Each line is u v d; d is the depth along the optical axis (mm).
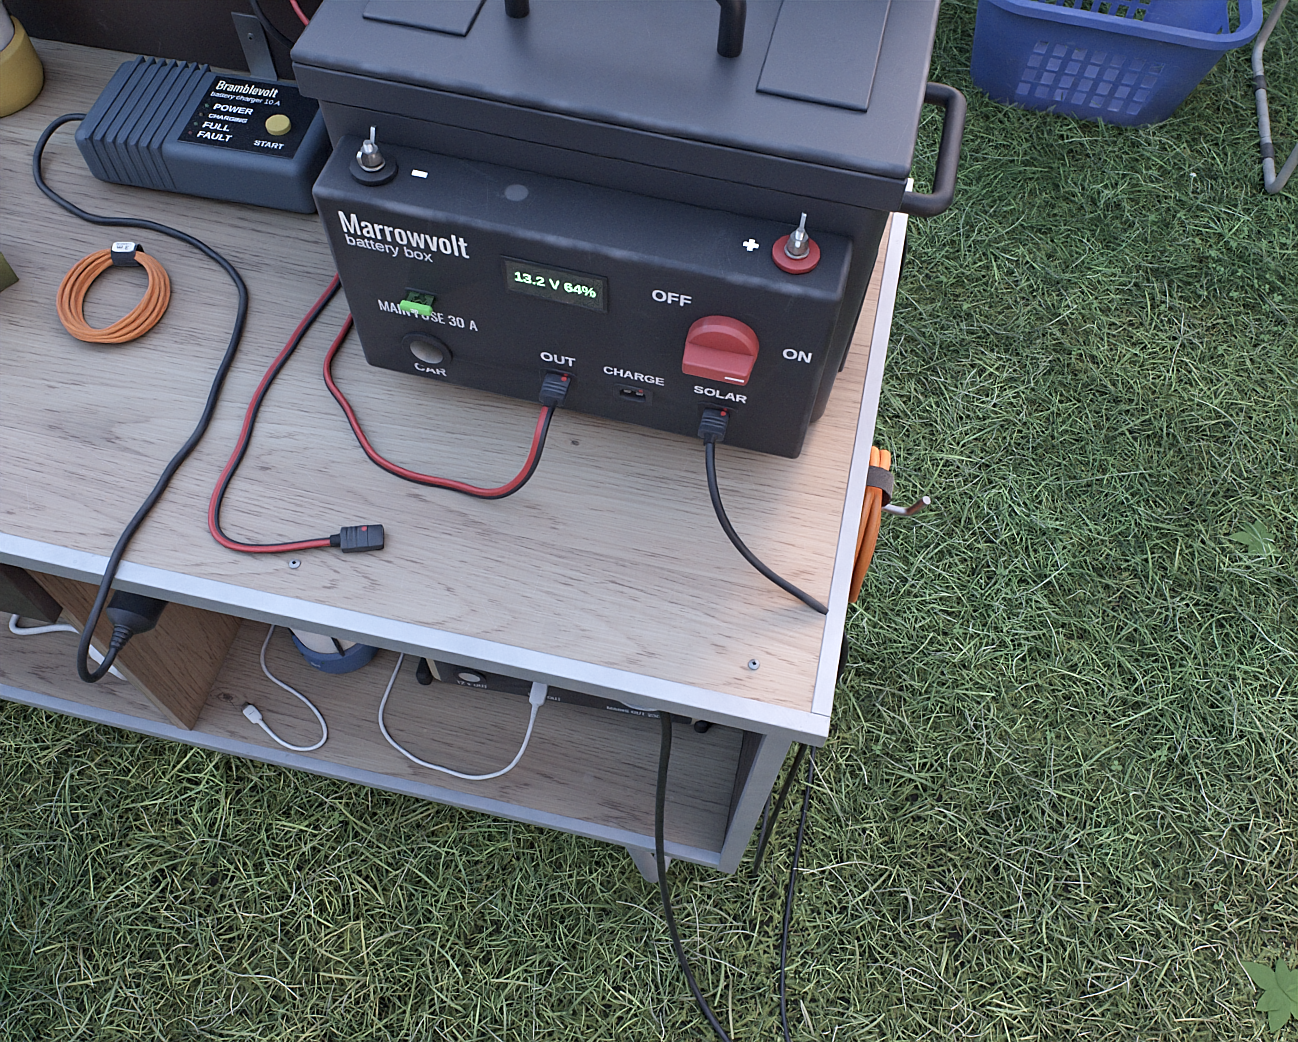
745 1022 1243
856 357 784
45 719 1398
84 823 1331
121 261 797
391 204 592
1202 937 1295
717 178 577
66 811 1341
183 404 747
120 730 1394
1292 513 1606
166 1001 1237
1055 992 1267
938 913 1309
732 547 703
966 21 2154
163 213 835
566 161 595
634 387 672
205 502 709
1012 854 1339
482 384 712
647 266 580
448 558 693
